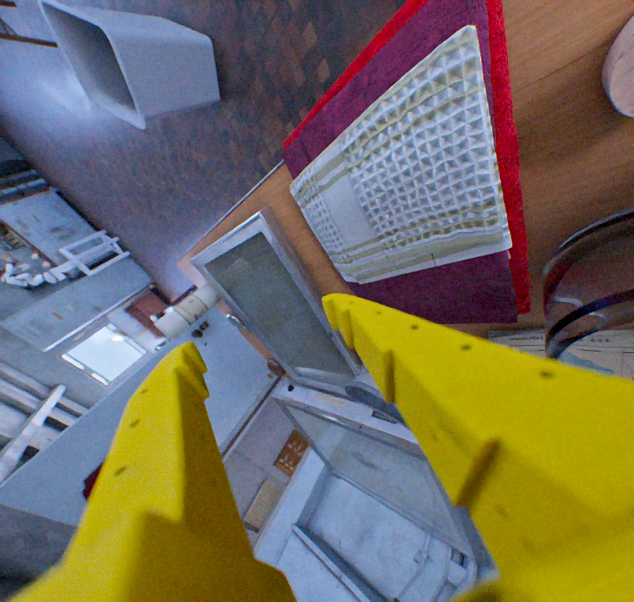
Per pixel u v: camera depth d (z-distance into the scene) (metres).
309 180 0.197
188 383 0.058
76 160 2.597
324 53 0.880
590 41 0.109
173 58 0.956
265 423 1.917
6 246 3.457
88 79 1.012
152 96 0.959
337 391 0.569
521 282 0.188
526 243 0.171
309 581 0.660
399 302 0.256
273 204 0.280
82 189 3.104
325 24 0.825
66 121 2.145
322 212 0.205
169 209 2.284
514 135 0.138
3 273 3.441
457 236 0.159
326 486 1.009
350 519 0.872
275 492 1.964
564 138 0.132
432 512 0.569
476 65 0.110
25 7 1.470
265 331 0.576
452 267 0.188
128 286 4.108
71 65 0.955
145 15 1.030
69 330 3.579
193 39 0.988
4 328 3.434
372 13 0.751
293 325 0.457
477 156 0.125
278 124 1.155
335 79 0.917
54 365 3.778
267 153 1.299
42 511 0.994
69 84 1.764
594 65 0.112
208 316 1.514
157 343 4.797
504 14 0.115
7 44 1.816
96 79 1.031
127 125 1.745
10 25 1.652
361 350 0.058
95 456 1.115
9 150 3.319
